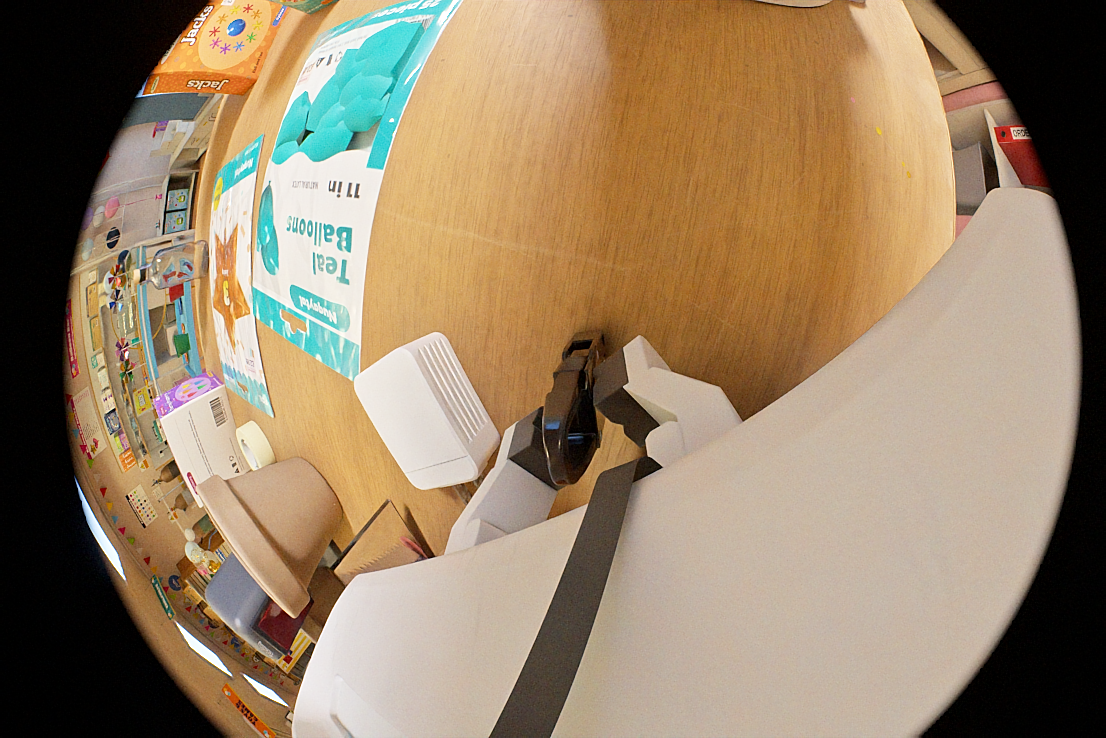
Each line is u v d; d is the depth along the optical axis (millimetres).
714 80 74
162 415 109
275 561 102
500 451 84
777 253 91
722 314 102
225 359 179
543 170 97
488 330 119
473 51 83
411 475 118
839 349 95
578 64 81
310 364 147
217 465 183
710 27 65
